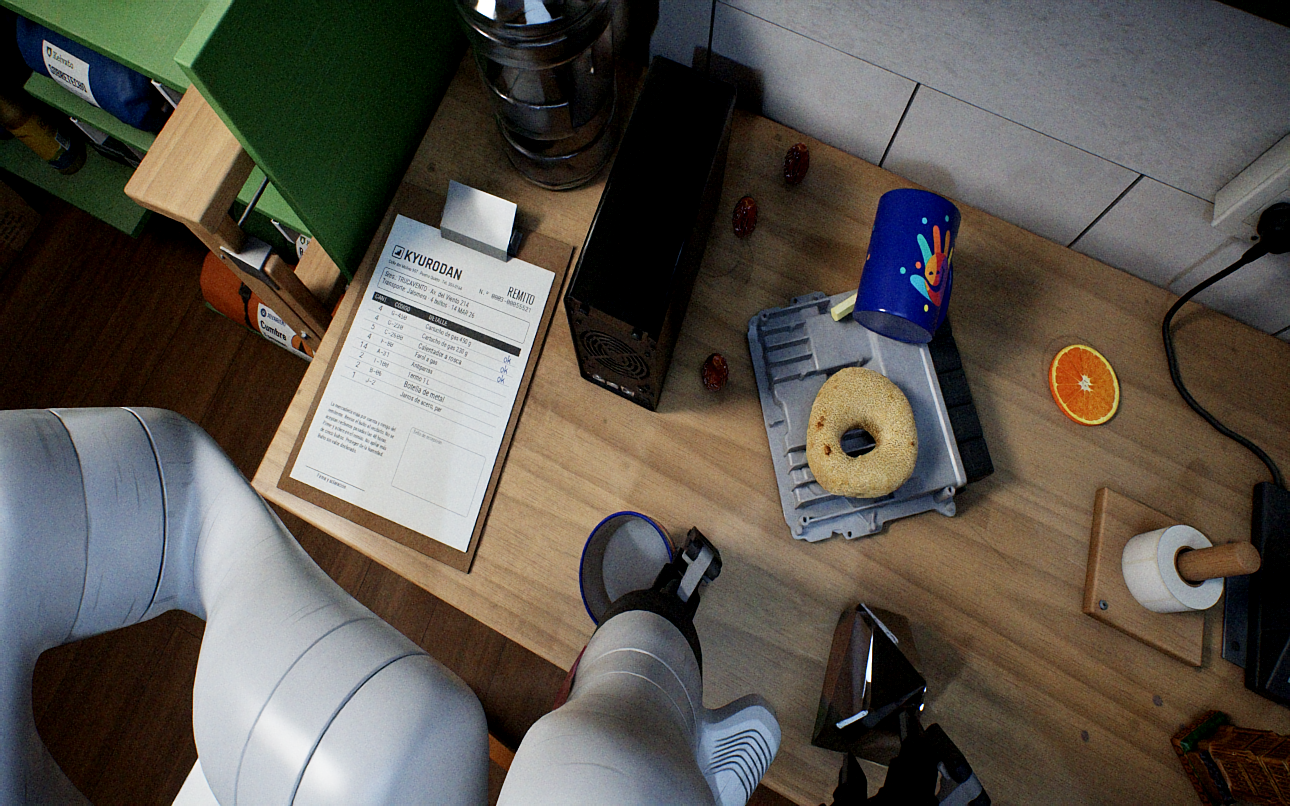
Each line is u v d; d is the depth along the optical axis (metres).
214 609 0.248
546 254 0.714
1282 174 0.539
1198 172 0.609
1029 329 0.696
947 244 0.575
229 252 0.639
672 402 0.670
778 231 0.729
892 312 0.569
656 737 0.197
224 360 1.601
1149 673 0.598
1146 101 0.579
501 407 0.662
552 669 1.402
